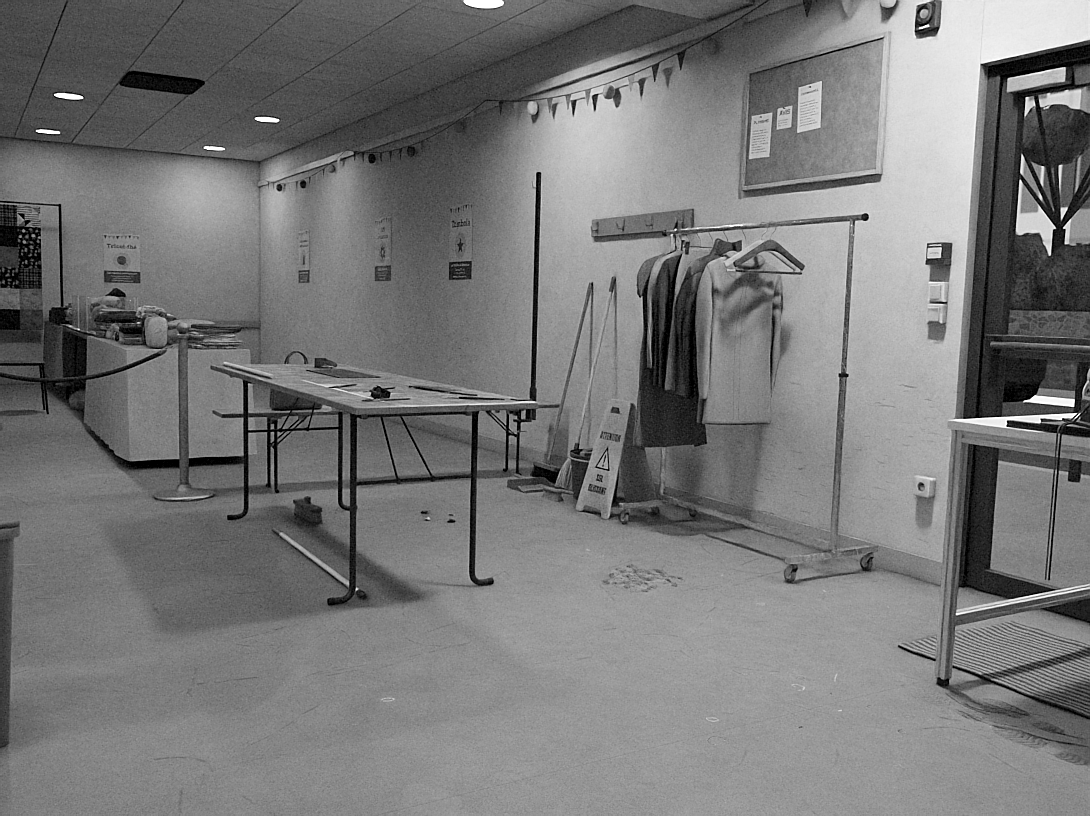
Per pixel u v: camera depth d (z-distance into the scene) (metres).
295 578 4.007
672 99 5.623
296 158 11.762
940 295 4.095
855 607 3.822
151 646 3.187
